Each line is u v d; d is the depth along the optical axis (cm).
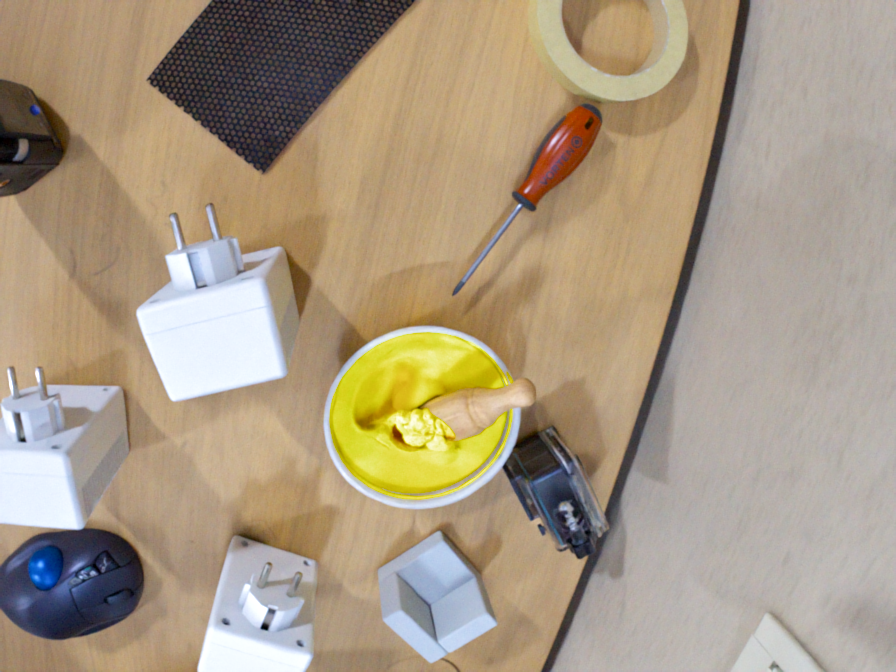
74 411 31.6
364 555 42.3
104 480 32.4
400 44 33.4
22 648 40.1
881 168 25.3
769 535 29.7
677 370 42.1
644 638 38.6
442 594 42.4
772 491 30.3
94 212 32.9
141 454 37.5
